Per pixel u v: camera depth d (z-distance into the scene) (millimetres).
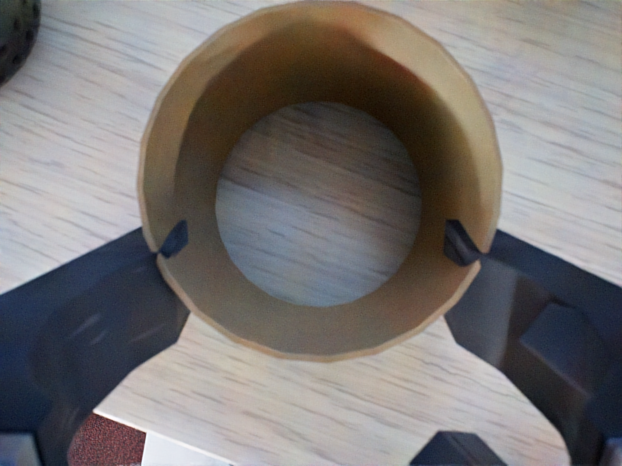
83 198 168
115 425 1061
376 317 133
